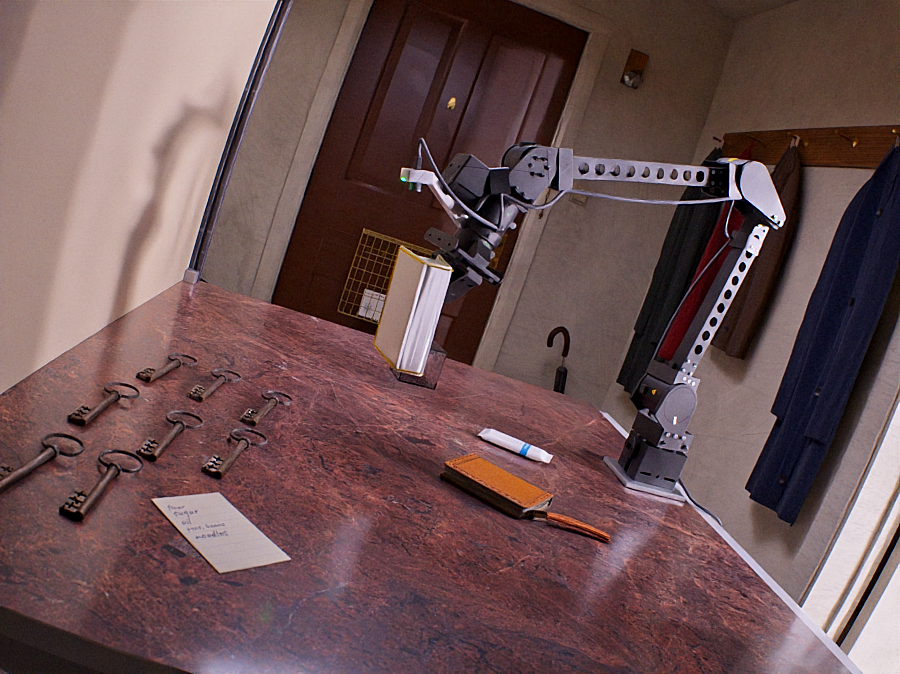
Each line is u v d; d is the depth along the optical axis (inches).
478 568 28.38
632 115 111.89
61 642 15.77
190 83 41.05
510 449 45.24
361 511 29.86
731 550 40.23
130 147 34.35
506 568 29.20
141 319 44.38
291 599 21.65
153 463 26.76
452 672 20.76
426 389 53.27
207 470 27.73
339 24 101.86
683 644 26.96
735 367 86.82
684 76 111.60
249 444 31.51
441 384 56.32
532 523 35.00
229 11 43.07
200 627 18.44
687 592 32.33
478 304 115.80
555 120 110.83
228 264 107.70
